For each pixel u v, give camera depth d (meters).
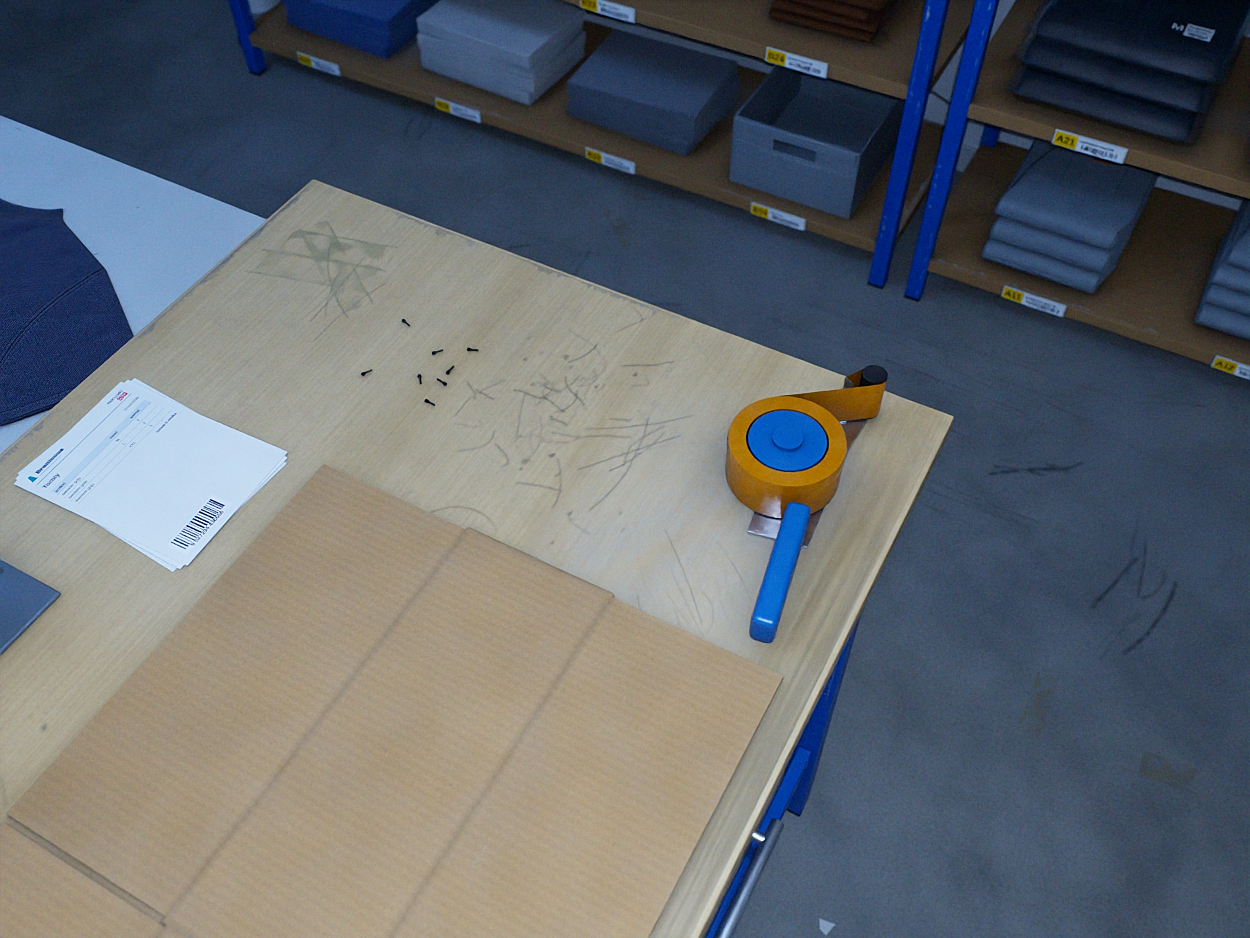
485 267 1.297
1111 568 2.115
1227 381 2.401
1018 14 2.358
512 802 0.900
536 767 0.918
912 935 1.714
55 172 1.571
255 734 0.937
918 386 2.399
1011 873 1.770
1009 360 2.443
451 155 2.898
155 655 0.984
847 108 2.795
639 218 2.740
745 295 2.573
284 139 2.944
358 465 1.120
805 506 1.029
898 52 2.275
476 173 2.852
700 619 1.010
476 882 0.862
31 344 1.361
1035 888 1.756
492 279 1.284
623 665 0.974
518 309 1.254
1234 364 2.274
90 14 3.322
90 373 1.331
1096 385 2.397
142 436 1.143
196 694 0.960
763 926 1.724
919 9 2.372
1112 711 1.937
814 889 1.757
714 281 2.602
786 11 2.333
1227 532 2.163
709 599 1.023
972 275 2.436
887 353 2.459
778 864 1.781
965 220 2.542
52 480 1.109
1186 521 2.180
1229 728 1.917
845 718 1.933
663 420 1.154
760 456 1.054
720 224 2.725
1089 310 2.363
